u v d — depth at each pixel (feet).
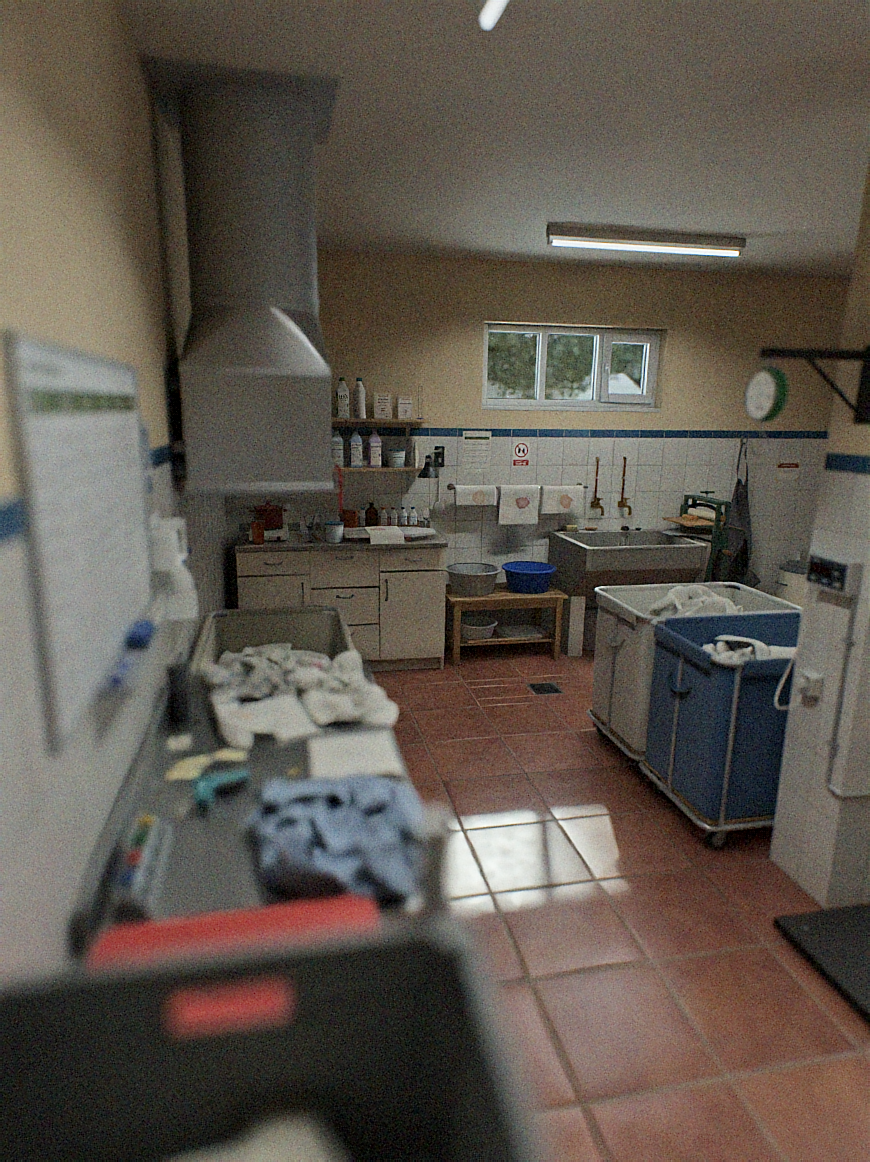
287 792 5.043
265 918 3.966
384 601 15.684
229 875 4.656
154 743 6.082
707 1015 7.175
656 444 18.217
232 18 6.452
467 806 10.799
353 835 4.750
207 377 8.086
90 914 4.033
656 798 11.123
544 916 8.498
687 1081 6.480
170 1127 2.253
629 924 8.399
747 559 19.438
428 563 15.697
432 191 11.352
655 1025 7.044
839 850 8.573
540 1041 6.839
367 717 6.948
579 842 9.956
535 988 7.453
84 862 4.309
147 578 6.331
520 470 17.625
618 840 10.020
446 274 16.228
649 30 6.535
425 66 7.256
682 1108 6.229
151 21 6.541
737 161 9.862
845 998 7.350
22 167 3.662
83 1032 2.160
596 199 11.658
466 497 17.088
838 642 8.345
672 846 9.908
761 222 12.973
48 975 2.119
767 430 18.772
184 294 10.098
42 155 3.994
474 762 12.143
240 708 7.152
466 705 14.470
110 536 5.020
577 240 14.449
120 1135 2.225
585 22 6.412
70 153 4.560
